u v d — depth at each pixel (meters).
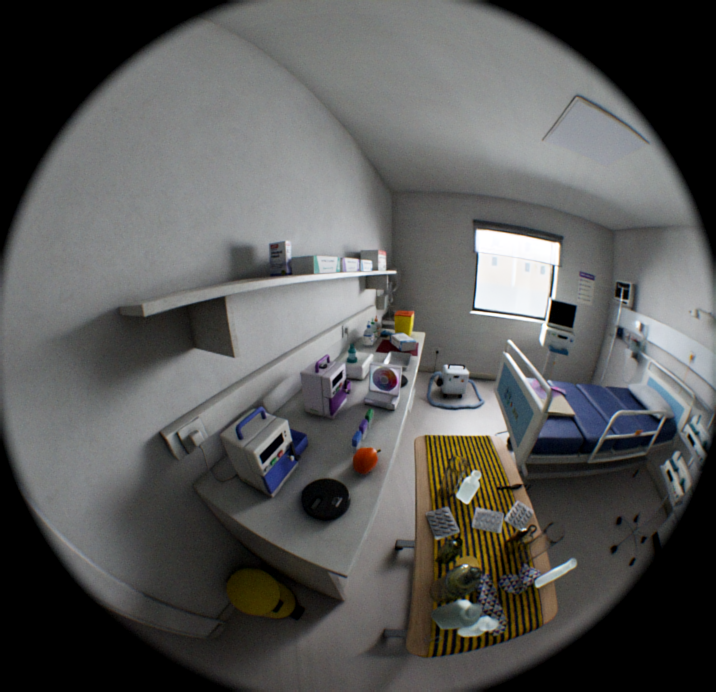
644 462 0.568
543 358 2.517
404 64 0.432
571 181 1.006
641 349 1.123
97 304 0.244
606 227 1.461
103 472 0.222
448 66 0.383
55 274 0.118
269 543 0.391
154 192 0.302
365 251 1.570
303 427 0.834
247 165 0.551
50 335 0.127
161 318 0.420
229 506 0.459
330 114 0.894
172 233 0.397
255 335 0.778
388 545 0.987
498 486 0.546
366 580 0.765
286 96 0.545
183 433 0.446
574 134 0.435
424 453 0.747
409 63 0.419
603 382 1.899
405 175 1.962
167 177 0.317
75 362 0.196
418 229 2.634
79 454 0.168
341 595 0.533
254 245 0.696
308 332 1.140
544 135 0.636
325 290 1.257
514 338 2.618
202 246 0.500
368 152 1.485
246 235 0.650
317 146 0.887
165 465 0.416
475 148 1.152
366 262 1.338
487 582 0.254
